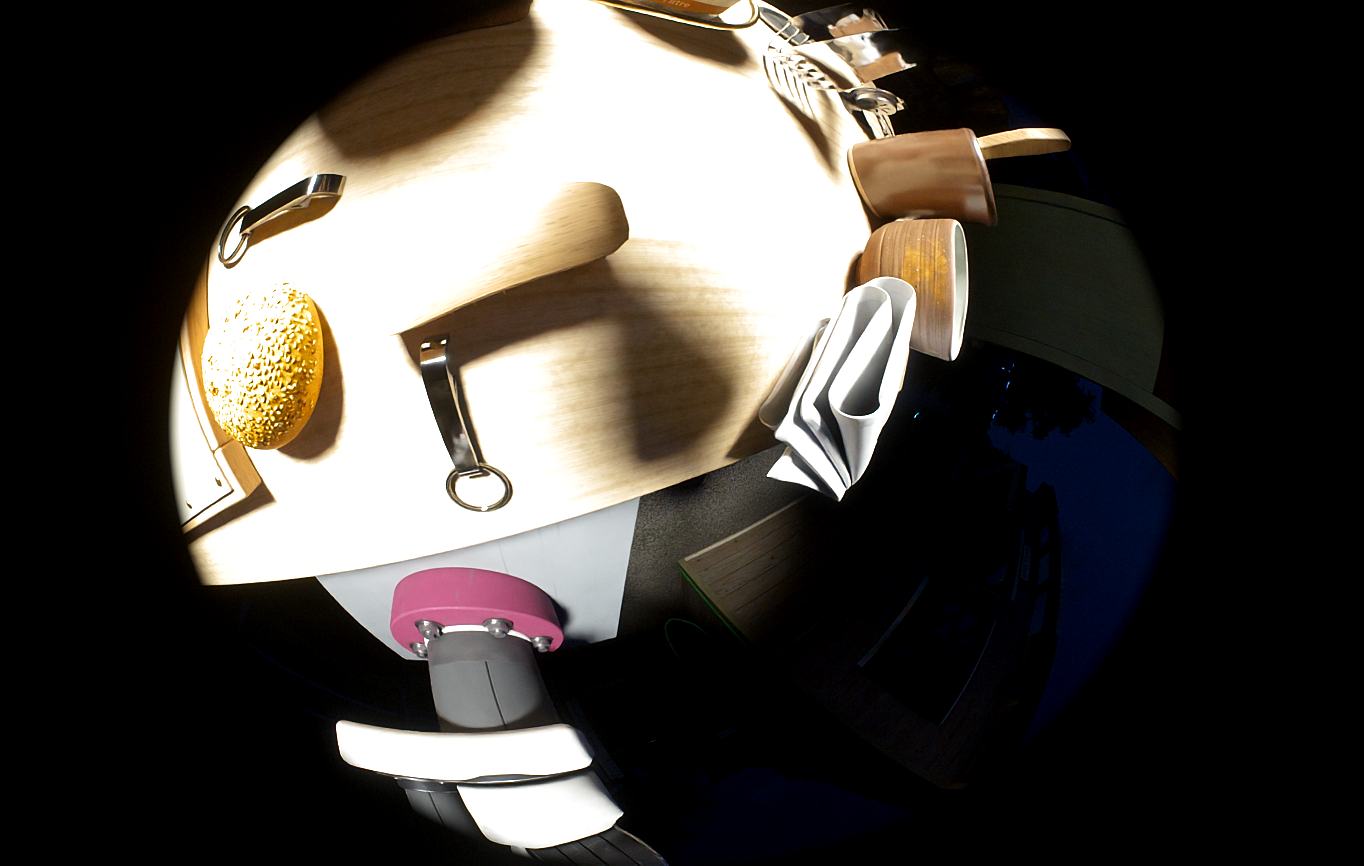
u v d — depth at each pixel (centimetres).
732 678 87.6
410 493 8.5
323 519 5.6
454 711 5.7
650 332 11.7
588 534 21.3
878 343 11.4
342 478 6.2
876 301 11.6
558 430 11.5
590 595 24.9
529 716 8.2
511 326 8.7
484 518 11.0
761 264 12.9
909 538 144.0
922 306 11.8
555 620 18.8
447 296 5.2
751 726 114.3
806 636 98.7
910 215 13.0
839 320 11.4
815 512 187.9
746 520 176.4
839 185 12.8
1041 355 27.0
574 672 177.8
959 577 100.2
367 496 7.2
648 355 12.2
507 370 9.3
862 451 14.6
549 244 5.8
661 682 167.0
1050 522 83.8
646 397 13.0
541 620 16.8
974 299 39.9
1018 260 22.9
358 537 7.1
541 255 6.0
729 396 15.7
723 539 172.2
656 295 11.1
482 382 9.0
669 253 10.4
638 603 160.5
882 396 9.5
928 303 11.3
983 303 38.0
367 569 10.9
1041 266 17.6
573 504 13.4
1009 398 1168.8
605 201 6.1
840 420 11.0
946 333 11.6
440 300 5.1
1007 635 43.9
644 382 12.6
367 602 10.9
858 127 10.2
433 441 8.6
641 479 14.9
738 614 118.0
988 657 40.3
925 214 11.7
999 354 223.2
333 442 5.7
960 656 51.8
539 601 18.8
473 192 5.3
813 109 8.0
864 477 296.2
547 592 21.7
